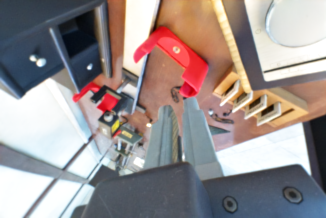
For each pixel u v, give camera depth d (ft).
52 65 0.878
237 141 1.500
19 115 1.753
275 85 0.517
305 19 0.344
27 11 0.645
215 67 0.962
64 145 3.191
